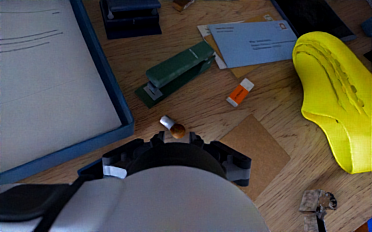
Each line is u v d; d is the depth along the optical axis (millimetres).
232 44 414
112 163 177
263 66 420
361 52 507
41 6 355
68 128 283
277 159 339
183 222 53
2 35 319
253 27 450
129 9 323
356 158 316
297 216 313
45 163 244
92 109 300
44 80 304
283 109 388
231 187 82
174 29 410
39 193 82
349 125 318
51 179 265
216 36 411
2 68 299
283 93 403
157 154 121
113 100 322
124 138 306
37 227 55
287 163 345
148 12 374
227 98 364
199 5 453
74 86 310
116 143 301
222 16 454
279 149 348
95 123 293
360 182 360
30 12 346
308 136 376
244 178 176
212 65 394
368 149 310
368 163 315
